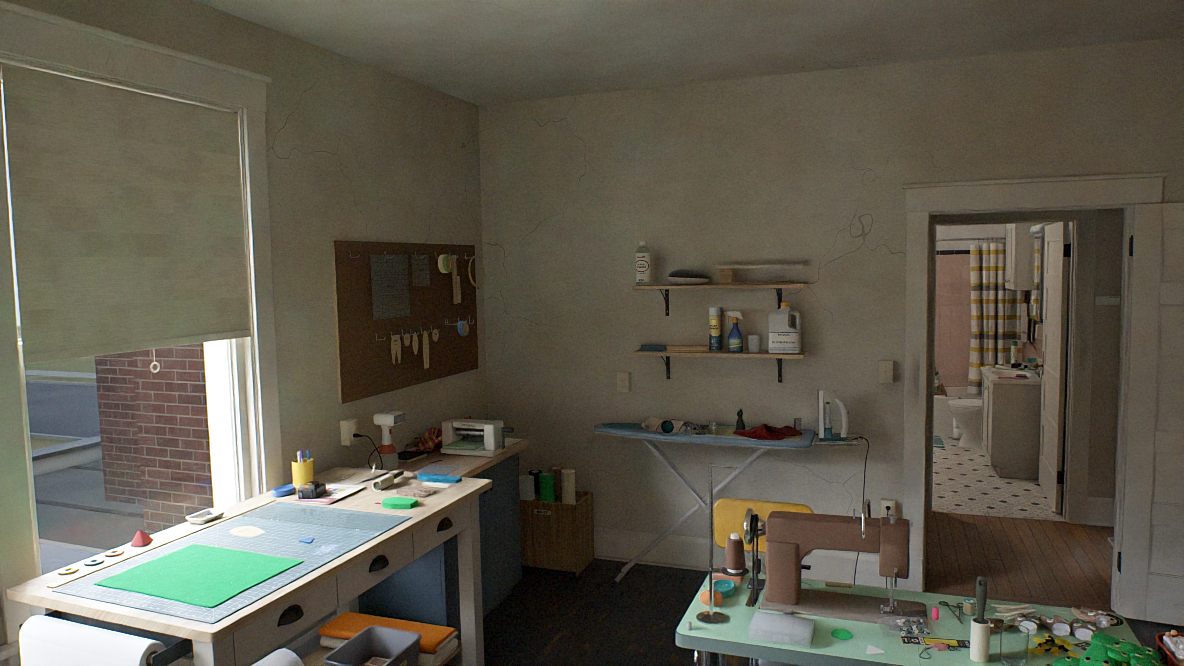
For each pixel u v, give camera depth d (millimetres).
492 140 4926
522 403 5000
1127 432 3778
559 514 4610
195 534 2690
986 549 4849
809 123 4249
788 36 3558
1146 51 3675
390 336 4063
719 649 2209
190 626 1988
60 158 2438
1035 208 3912
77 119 2490
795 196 4307
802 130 4265
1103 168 3779
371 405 3949
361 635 3125
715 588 2522
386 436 3742
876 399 4242
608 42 3605
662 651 3670
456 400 4727
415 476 3420
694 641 2233
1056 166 3850
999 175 3944
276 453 3308
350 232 3782
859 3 3111
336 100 3674
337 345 3688
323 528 2735
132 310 2681
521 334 4963
